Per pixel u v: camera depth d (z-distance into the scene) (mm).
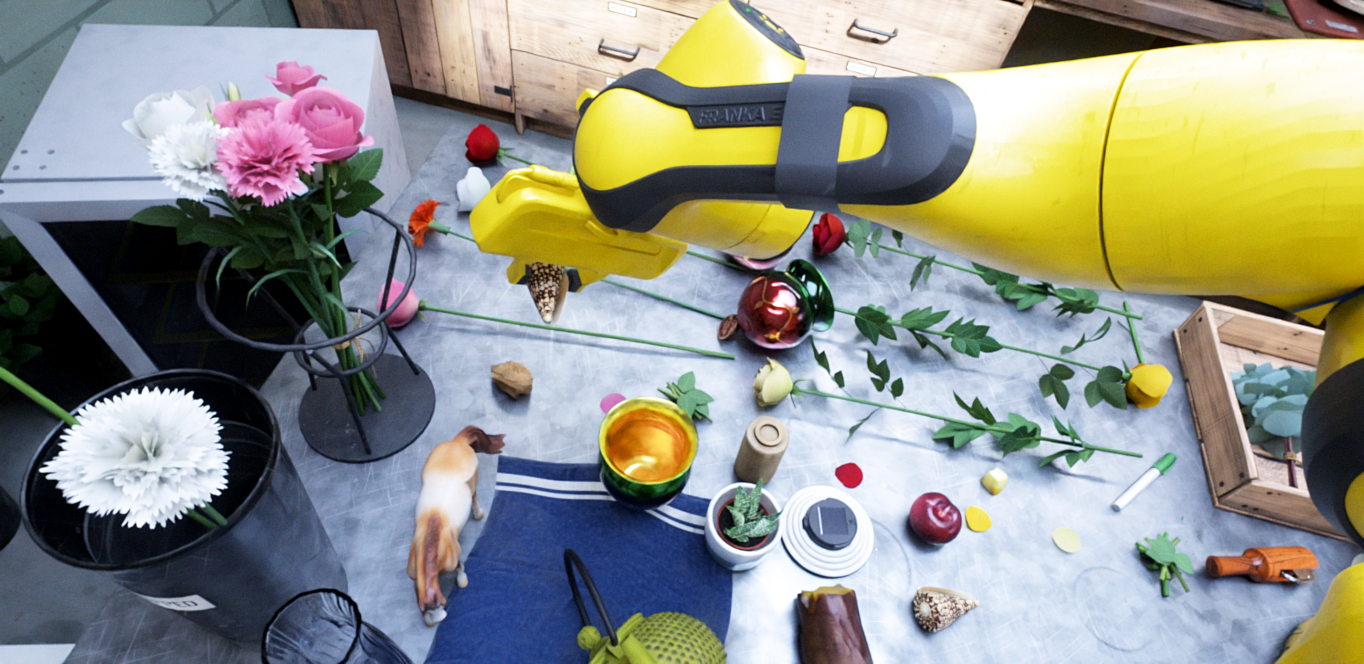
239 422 579
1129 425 1004
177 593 510
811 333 1026
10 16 1540
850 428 920
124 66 1232
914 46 1998
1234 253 290
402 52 2376
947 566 845
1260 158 272
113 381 1707
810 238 1141
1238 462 917
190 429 352
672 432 847
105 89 1193
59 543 468
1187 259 302
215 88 1230
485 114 2574
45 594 1511
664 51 2171
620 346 969
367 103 1260
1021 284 1092
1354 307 299
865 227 1066
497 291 997
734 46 502
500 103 2448
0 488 1535
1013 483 924
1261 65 281
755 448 807
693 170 403
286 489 541
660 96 421
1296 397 953
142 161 1111
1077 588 851
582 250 654
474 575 767
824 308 956
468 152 1104
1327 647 500
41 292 1408
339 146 569
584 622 741
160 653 688
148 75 1227
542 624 748
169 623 704
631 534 817
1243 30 1792
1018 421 948
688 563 806
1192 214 290
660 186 420
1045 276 358
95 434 332
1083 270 337
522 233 605
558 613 756
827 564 814
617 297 1018
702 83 519
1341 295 306
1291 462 936
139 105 549
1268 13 1854
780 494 872
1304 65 272
